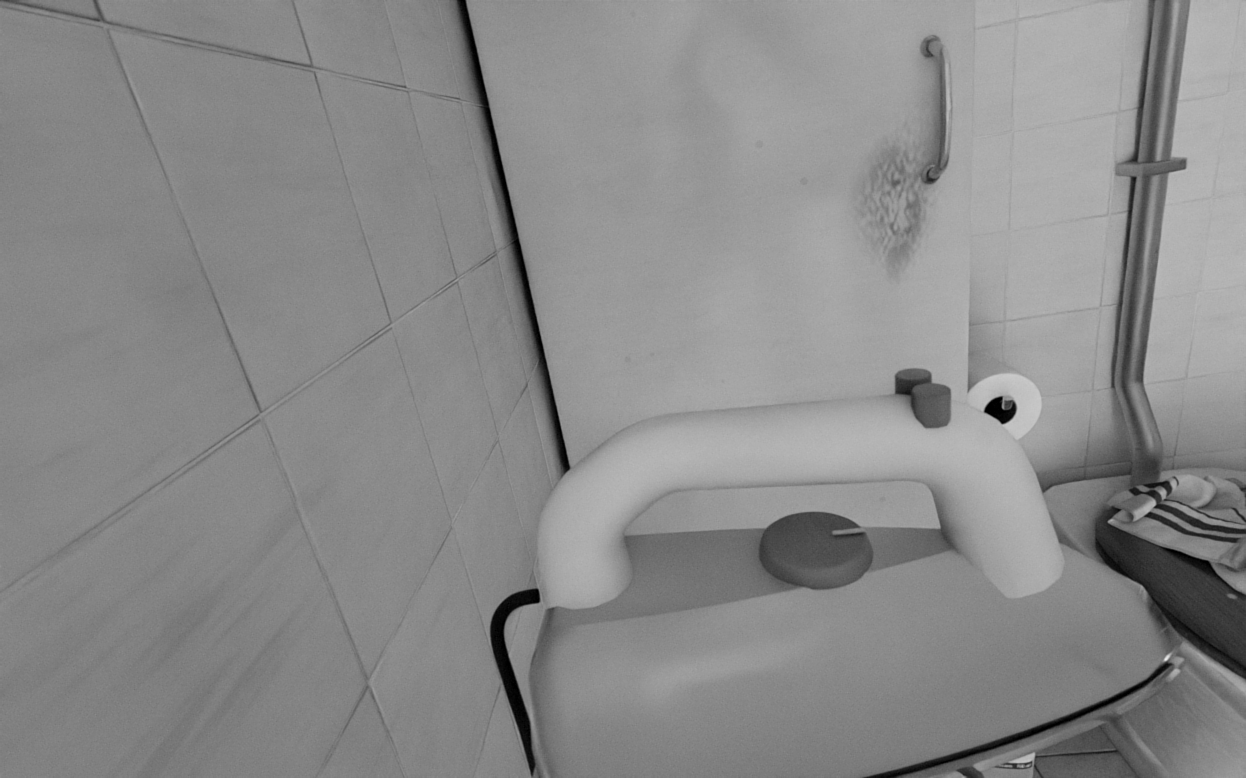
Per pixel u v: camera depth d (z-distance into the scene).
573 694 0.226
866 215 0.745
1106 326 1.106
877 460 0.219
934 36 0.673
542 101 0.721
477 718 0.473
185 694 0.224
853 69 0.691
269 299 0.301
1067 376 1.141
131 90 0.239
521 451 0.694
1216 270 1.062
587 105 0.719
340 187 0.383
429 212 0.522
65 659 0.185
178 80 0.263
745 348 0.811
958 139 0.710
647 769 0.227
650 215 0.759
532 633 0.639
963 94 0.694
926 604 0.229
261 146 0.312
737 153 0.729
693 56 0.696
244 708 0.250
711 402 0.840
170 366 0.238
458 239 0.584
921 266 0.762
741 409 0.233
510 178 0.753
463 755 0.441
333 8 0.406
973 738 0.235
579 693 0.226
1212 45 0.948
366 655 0.340
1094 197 1.032
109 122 0.226
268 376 0.293
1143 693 0.248
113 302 0.218
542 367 0.851
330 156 0.376
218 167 0.279
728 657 0.224
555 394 0.849
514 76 0.713
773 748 0.226
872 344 0.800
